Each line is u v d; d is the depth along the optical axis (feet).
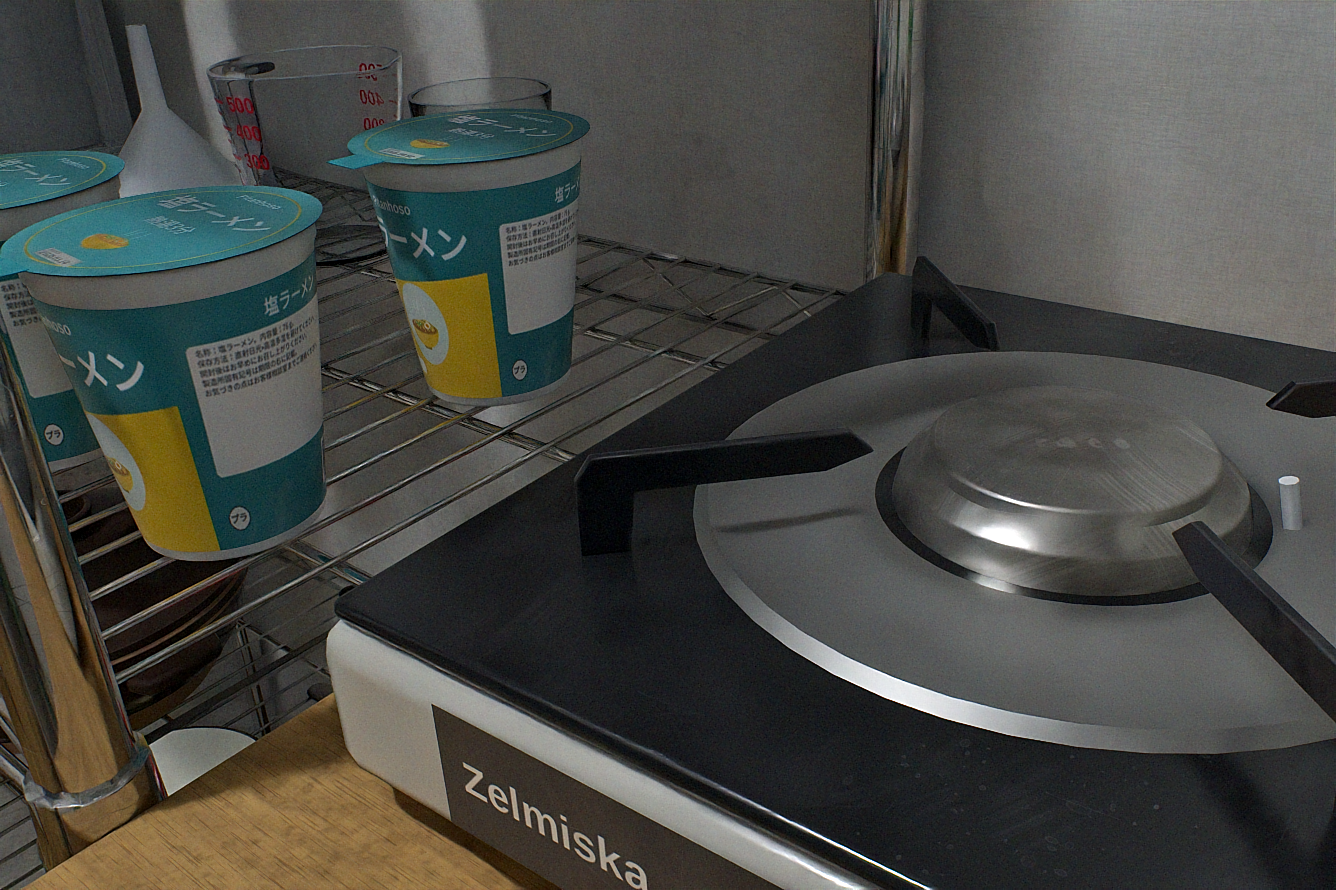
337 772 1.045
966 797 0.702
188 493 1.248
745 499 1.019
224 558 1.300
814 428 1.131
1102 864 0.653
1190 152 1.610
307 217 1.240
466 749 0.848
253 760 1.064
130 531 2.815
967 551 0.913
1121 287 1.740
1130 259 1.716
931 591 0.876
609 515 0.942
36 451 0.892
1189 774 0.710
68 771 0.973
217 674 4.109
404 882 0.931
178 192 1.358
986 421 1.007
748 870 0.709
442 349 1.585
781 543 0.953
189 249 1.159
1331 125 1.493
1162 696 0.769
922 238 1.917
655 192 2.239
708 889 0.735
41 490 0.895
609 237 2.359
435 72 2.501
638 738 0.761
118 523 2.840
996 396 1.056
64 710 0.952
